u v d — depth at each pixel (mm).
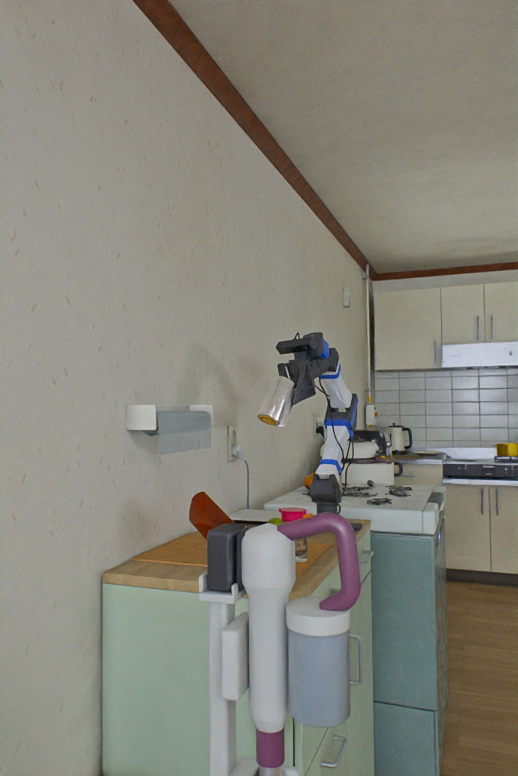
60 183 1244
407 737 1924
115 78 1445
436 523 1982
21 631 1112
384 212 3358
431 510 1942
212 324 1942
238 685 864
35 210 1172
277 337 2570
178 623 1266
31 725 1131
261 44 1797
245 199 2247
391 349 4572
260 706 864
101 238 1376
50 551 1191
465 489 4143
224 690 867
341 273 3820
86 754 1285
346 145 2495
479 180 2897
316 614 835
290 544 875
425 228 3668
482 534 4096
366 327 4638
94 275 1348
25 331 1138
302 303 2950
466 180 2895
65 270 1253
